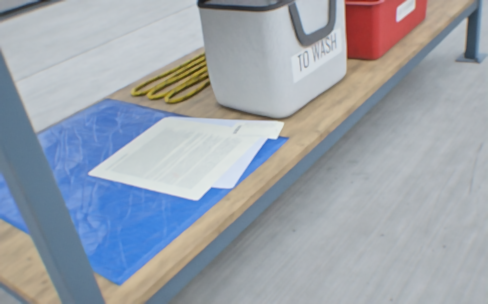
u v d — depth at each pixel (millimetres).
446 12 1602
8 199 1006
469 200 1184
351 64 1347
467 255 1034
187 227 836
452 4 1665
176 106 1286
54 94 2275
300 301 997
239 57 1098
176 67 1520
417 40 1426
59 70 2579
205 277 1098
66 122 1292
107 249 817
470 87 1690
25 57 2900
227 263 1126
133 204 920
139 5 3647
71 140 1191
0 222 941
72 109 2082
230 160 1000
